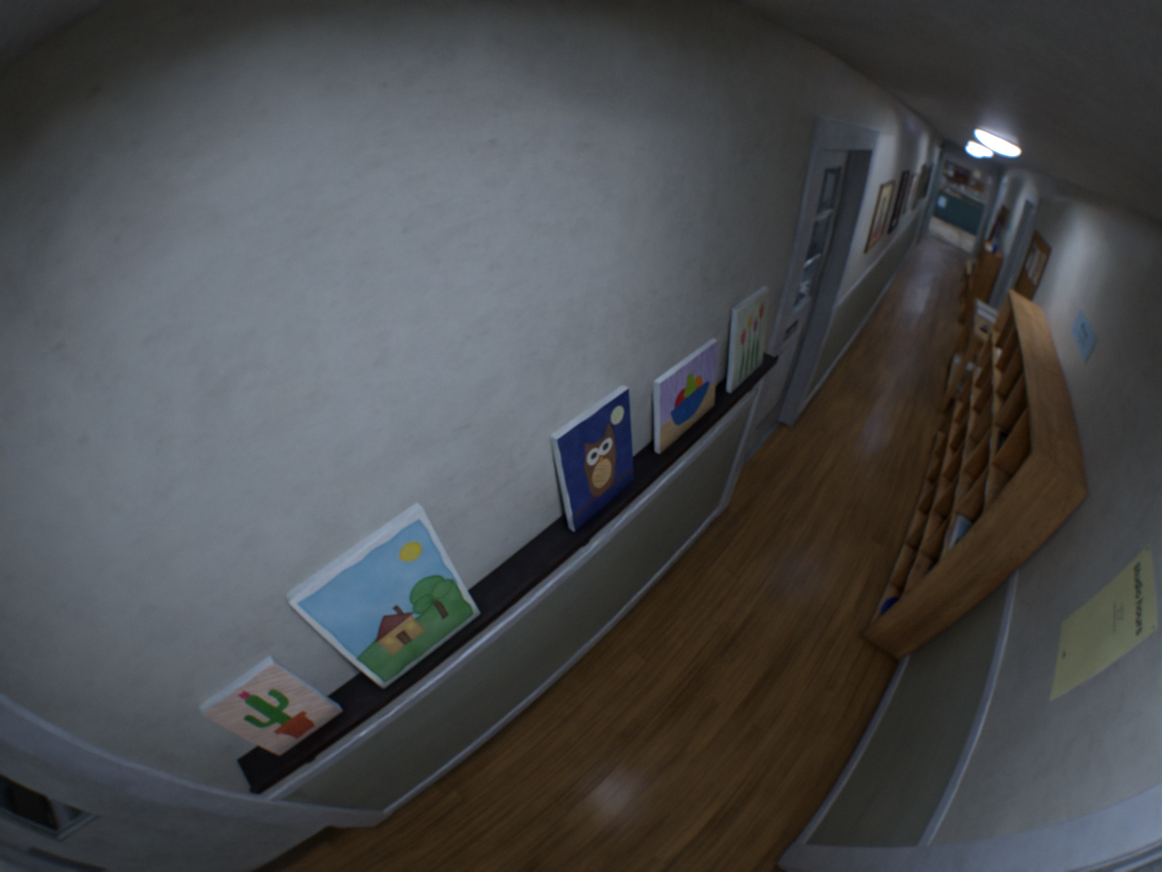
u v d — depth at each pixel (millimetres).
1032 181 2664
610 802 1519
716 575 2347
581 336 845
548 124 539
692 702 1849
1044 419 1090
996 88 504
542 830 1423
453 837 1374
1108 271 946
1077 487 864
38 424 224
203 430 402
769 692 1846
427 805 1477
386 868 1213
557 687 1931
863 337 4152
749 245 1193
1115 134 231
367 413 579
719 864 1254
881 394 3465
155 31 146
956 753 824
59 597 274
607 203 708
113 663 358
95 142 168
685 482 1813
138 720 405
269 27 232
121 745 373
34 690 220
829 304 2472
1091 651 494
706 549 2471
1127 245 742
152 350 318
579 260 735
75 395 257
